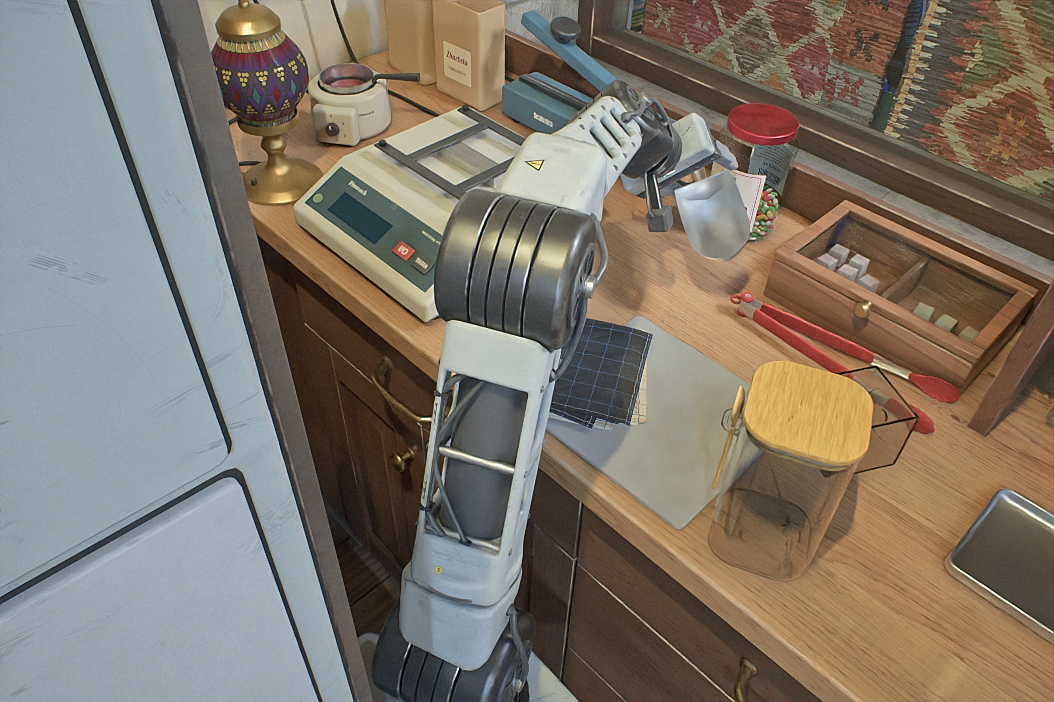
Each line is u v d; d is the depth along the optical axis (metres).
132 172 0.148
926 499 0.840
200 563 0.212
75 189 0.139
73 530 0.178
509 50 1.490
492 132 1.196
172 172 0.154
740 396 0.688
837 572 0.777
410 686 0.719
